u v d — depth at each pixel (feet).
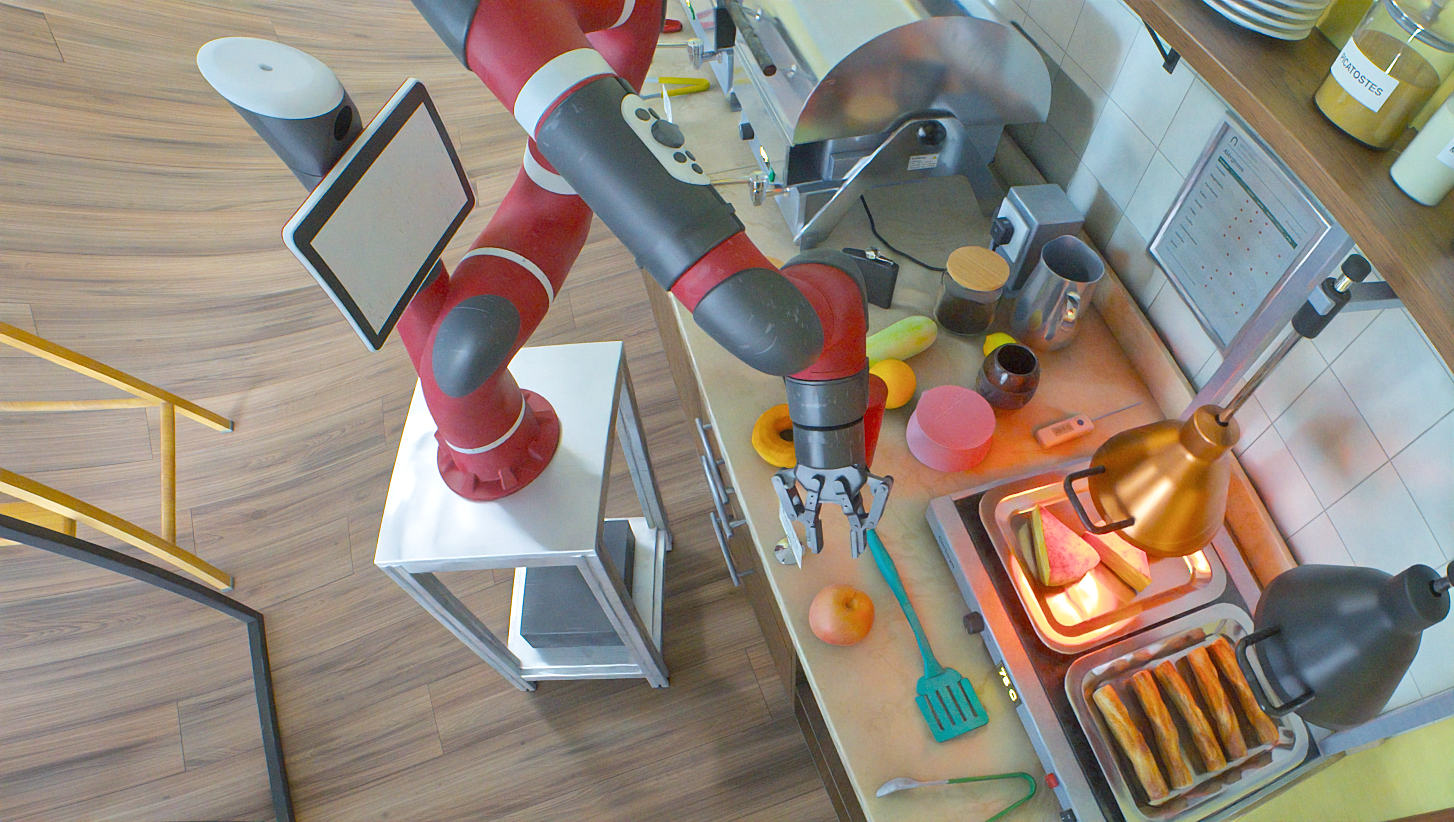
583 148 1.570
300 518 5.481
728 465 3.446
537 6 1.432
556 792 5.382
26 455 5.159
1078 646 3.202
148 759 4.633
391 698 5.255
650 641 5.001
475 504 3.343
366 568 5.512
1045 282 3.582
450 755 5.253
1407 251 1.774
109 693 4.719
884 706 3.211
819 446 2.570
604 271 6.968
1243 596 3.547
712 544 6.291
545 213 2.518
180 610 5.006
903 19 2.748
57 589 4.880
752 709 5.934
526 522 3.377
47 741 4.557
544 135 1.554
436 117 2.041
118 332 5.640
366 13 7.568
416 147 1.996
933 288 4.007
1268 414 3.469
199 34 6.913
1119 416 3.973
